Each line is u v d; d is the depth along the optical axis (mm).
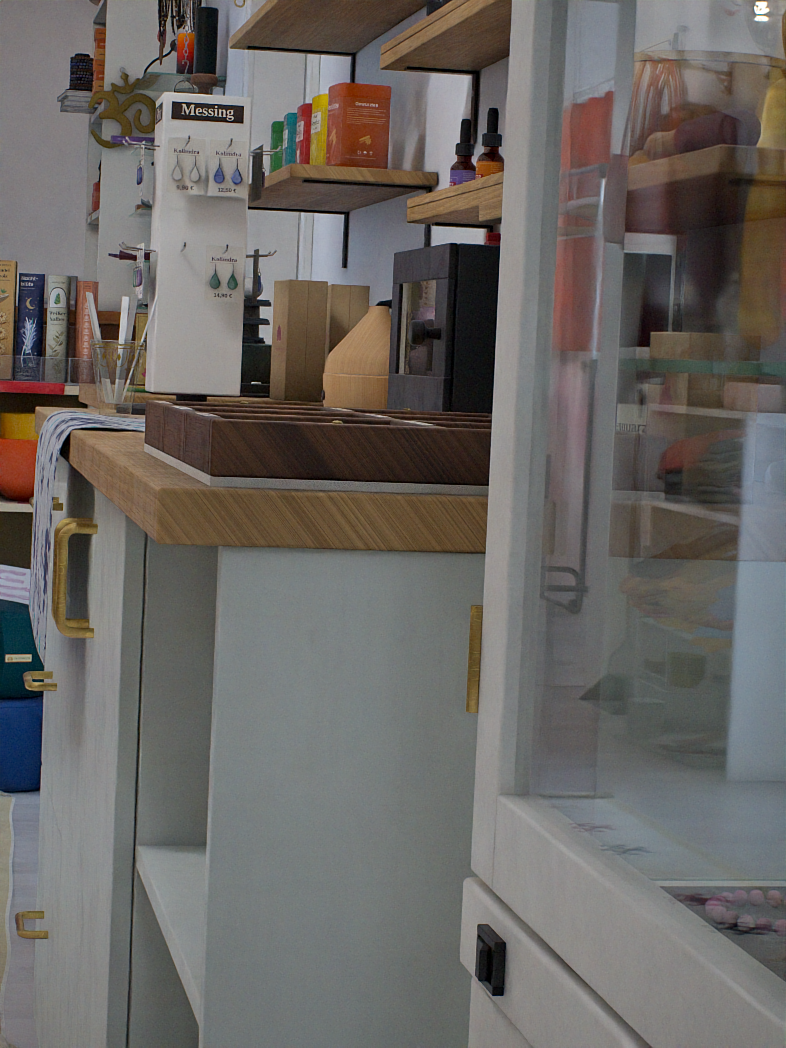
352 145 3264
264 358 3701
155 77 5673
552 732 1013
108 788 2041
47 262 6968
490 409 2042
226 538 1460
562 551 1089
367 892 1507
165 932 1729
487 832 1088
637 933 859
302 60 5190
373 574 1492
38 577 2507
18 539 5589
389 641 1497
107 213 6021
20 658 5170
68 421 2487
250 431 1487
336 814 1499
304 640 1487
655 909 858
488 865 1084
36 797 5162
